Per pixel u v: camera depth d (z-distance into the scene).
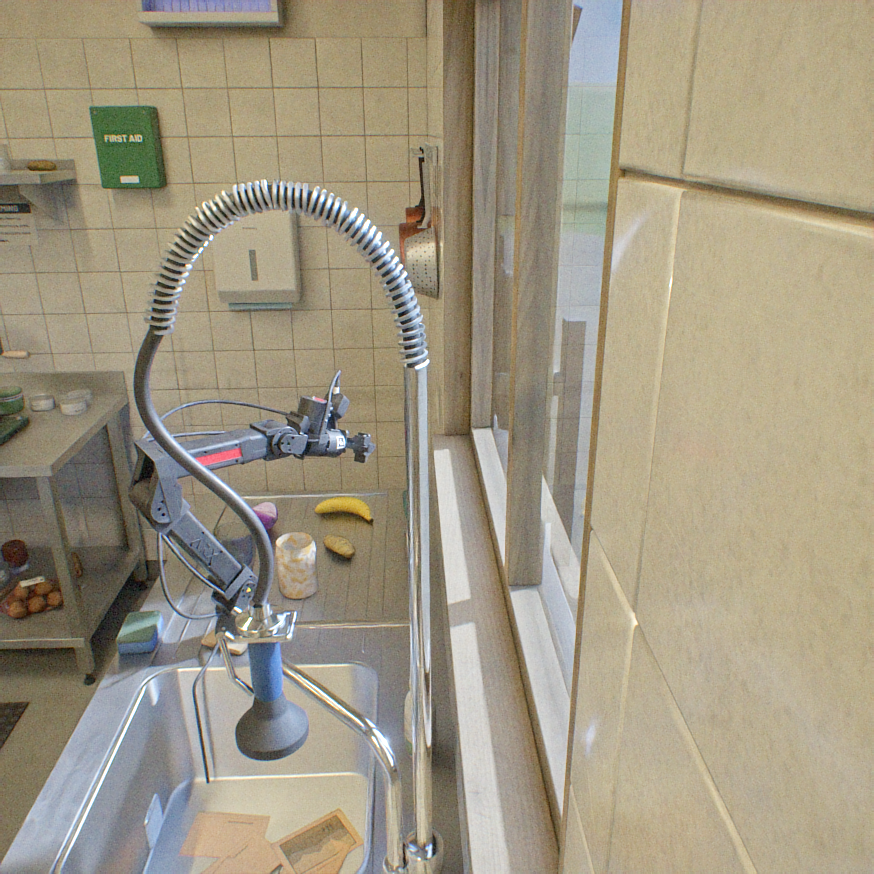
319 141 2.654
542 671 0.973
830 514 0.147
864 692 0.137
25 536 3.183
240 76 2.568
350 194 2.724
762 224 0.172
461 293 1.695
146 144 2.556
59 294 2.815
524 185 0.937
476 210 1.590
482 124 1.528
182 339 2.897
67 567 2.487
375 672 1.392
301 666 1.410
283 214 2.615
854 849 0.141
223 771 1.486
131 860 1.257
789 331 0.161
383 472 3.139
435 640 1.475
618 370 0.293
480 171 1.561
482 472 1.540
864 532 0.136
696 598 0.217
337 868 1.305
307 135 2.645
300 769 1.492
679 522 0.229
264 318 2.879
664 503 0.243
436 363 2.221
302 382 2.980
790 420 0.161
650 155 0.249
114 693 1.342
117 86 2.564
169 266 0.640
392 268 0.654
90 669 2.642
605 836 0.329
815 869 0.155
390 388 3.004
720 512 0.199
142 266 2.789
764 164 0.170
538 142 0.919
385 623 0.793
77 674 2.721
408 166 2.697
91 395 2.843
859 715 0.139
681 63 0.220
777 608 0.169
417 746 0.849
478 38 1.470
